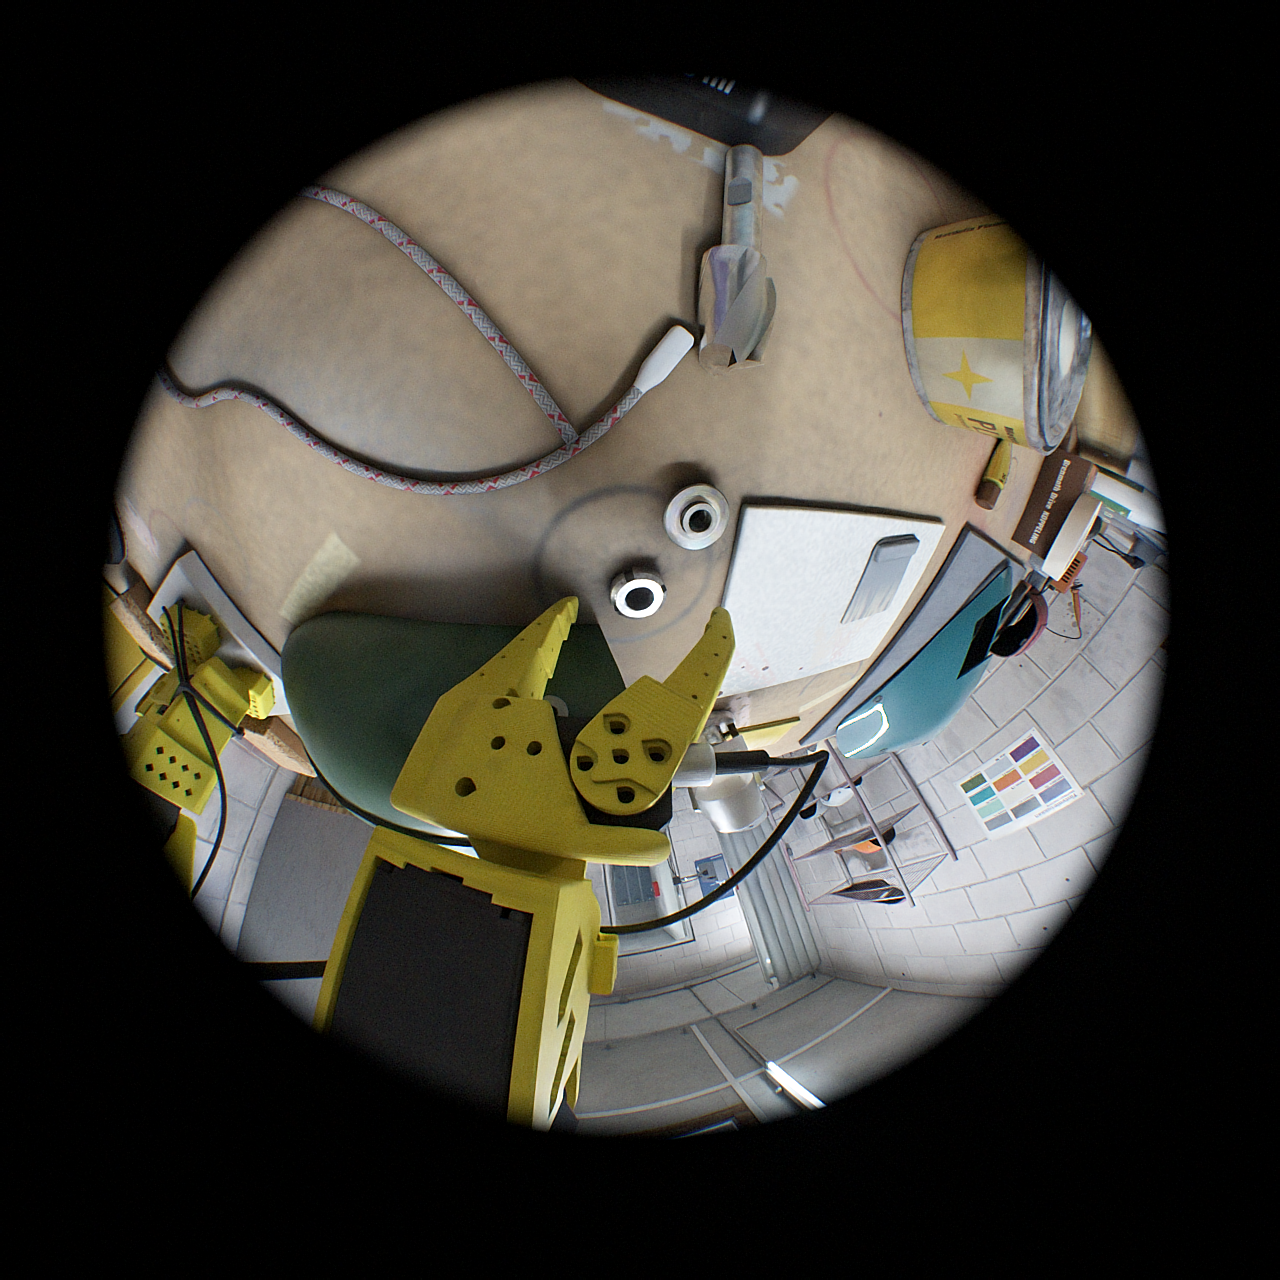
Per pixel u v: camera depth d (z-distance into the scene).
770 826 2.098
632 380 0.078
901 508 0.128
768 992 0.913
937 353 0.057
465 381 0.067
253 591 0.081
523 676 0.079
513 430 0.082
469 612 0.124
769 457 0.102
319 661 0.084
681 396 0.084
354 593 0.103
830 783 1.543
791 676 0.208
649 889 4.598
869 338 0.069
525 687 0.080
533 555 0.113
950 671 0.235
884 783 1.125
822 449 0.102
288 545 0.078
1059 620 0.381
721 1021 0.759
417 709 0.087
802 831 1.711
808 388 0.084
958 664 0.227
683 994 1.253
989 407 0.052
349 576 0.097
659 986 1.469
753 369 0.079
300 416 0.052
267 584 0.083
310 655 0.085
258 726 0.126
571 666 0.120
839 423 0.094
